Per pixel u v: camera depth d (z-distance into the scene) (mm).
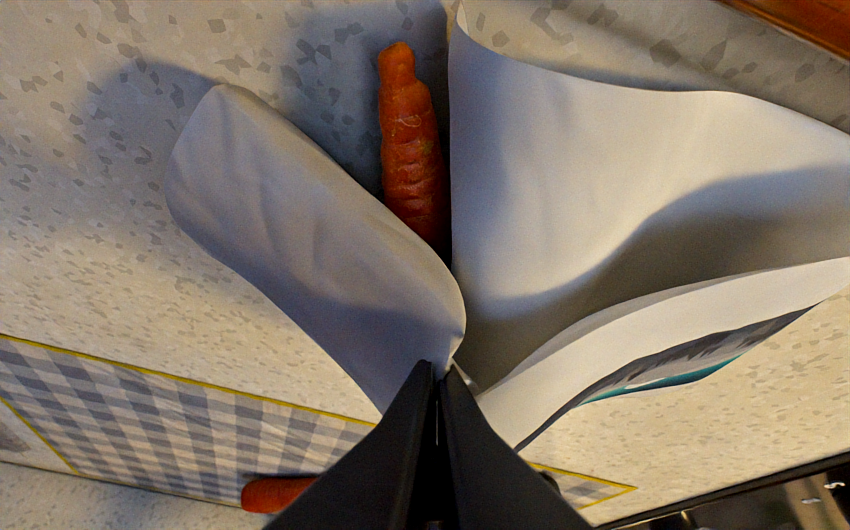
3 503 427
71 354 240
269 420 281
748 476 265
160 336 216
